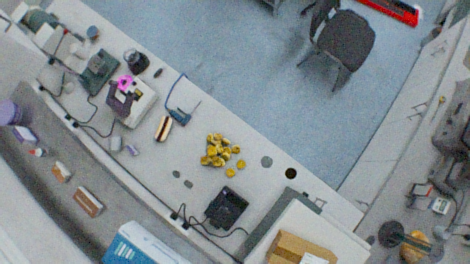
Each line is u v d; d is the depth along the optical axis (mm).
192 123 1343
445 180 1194
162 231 588
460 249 1119
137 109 1277
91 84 1331
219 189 1308
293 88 2289
